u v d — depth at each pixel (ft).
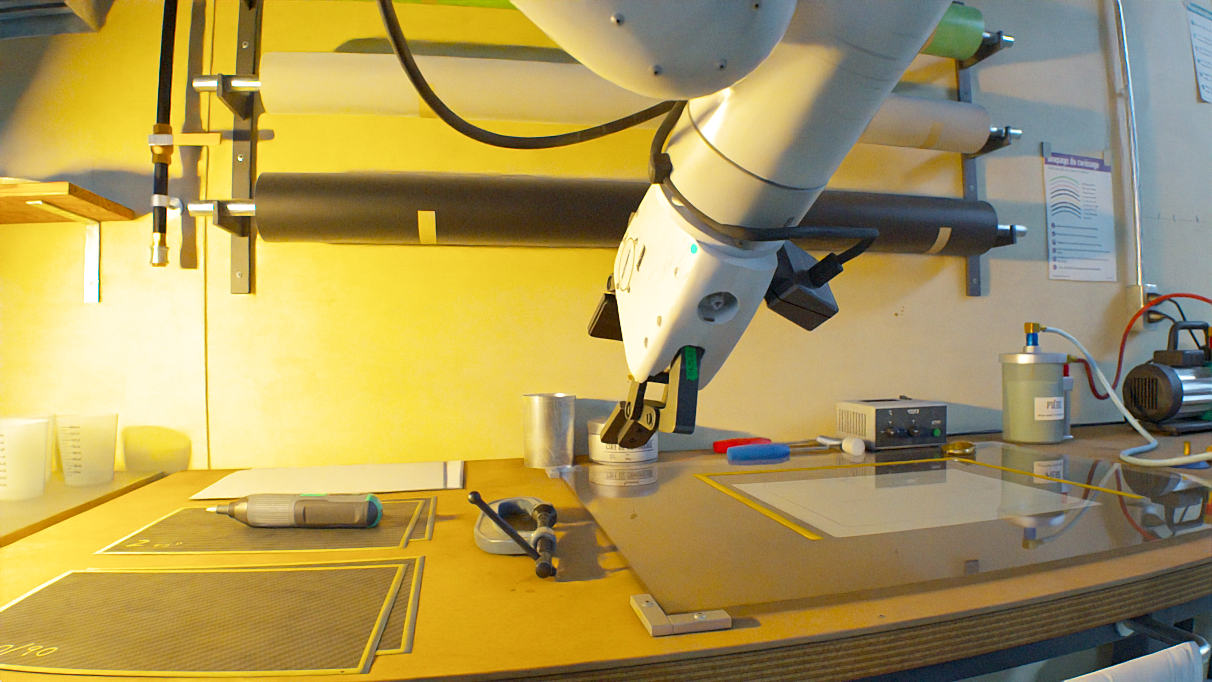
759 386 4.023
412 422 3.615
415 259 3.618
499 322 3.709
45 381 3.224
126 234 3.312
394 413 3.596
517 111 3.333
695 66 0.626
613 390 3.841
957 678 1.638
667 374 1.226
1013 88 4.422
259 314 3.456
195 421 3.388
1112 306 4.604
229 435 3.424
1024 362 3.762
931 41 3.811
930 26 0.758
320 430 3.519
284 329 3.482
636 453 3.395
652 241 1.135
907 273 4.231
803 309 1.218
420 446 3.624
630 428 1.287
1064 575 1.594
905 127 3.726
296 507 2.194
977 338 4.343
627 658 1.275
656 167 0.989
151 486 2.893
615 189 3.367
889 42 0.751
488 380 3.697
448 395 3.654
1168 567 1.573
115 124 3.294
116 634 1.303
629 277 1.236
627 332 1.231
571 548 1.995
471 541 2.081
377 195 3.107
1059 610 1.490
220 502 2.607
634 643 1.337
